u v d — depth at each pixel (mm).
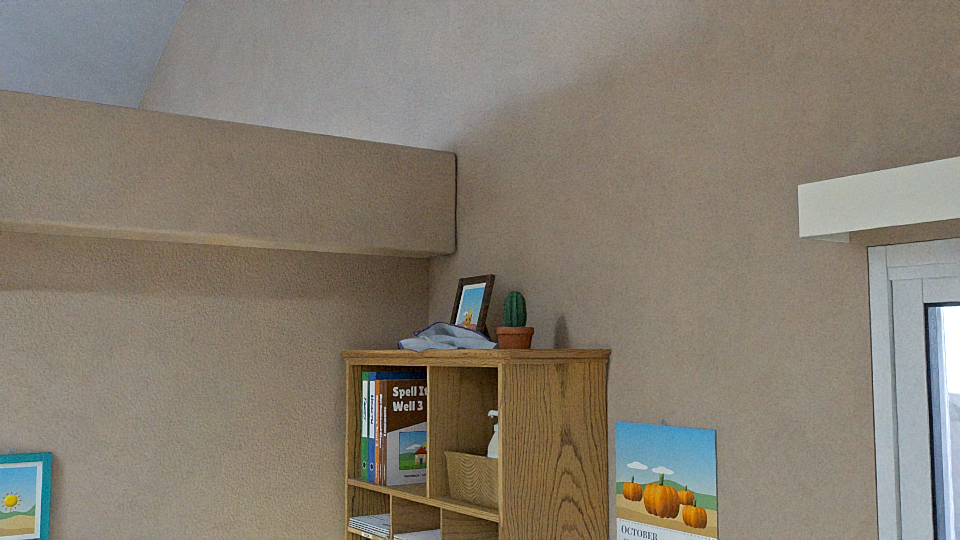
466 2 2805
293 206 2502
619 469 2152
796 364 1772
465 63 2793
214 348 2523
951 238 1546
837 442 1691
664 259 2072
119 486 2364
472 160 2736
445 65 2888
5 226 2179
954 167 1389
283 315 2638
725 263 1927
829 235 1657
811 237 1629
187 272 2498
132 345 2407
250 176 2442
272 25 4124
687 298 2010
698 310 1982
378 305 2805
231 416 2535
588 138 2307
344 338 2736
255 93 4258
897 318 1620
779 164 1827
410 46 3078
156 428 2424
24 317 2273
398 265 2853
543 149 2456
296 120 3846
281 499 2595
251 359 2577
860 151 1681
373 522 2544
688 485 1975
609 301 2215
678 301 2031
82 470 2319
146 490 2399
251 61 4323
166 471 2430
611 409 2191
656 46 2126
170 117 2338
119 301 2397
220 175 2398
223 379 2530
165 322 2457
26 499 2240
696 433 1964
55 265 2320
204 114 4869
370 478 2561
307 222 2520
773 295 1824
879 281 1640
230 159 2416
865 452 1644
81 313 2345
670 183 2068
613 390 2188
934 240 1561
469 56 2777
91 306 2359
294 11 3921
